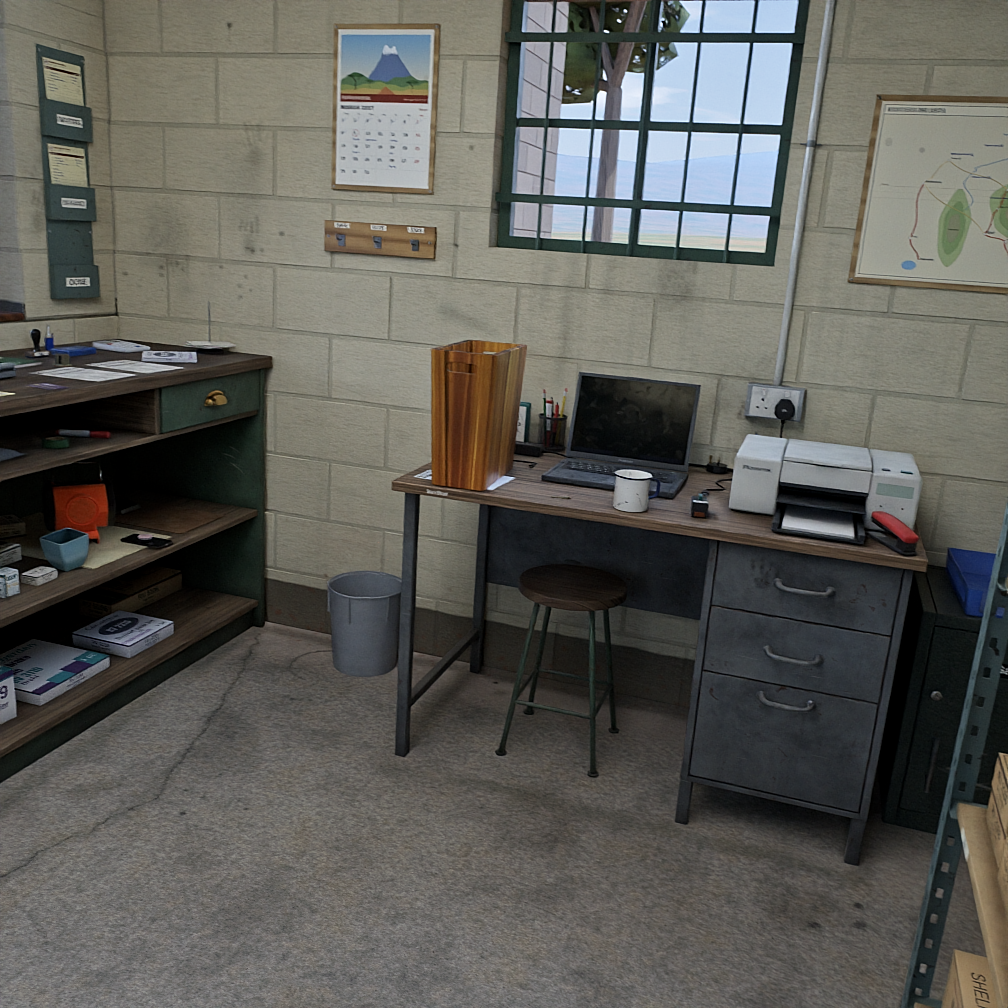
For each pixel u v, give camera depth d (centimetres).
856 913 204.5
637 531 279.4
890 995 182.1
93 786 231.4
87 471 316.3
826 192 246.4
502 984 178.4
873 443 256.6
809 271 251.8
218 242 305.5
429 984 177.3
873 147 239.6
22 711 243.7
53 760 241.2
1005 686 221.2
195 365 276.3
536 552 291.1
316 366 304.3
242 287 306.2
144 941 183.1
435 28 267.1
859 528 208.3
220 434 315.4
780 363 257.3
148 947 181.7
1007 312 239.4
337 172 286.1
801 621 211.0
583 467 251.0
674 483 241.0
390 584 309.2
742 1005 177.3
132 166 308.6
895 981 185.8
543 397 272.3
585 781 247.8
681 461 252.5
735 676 219.0
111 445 247.5
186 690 281.5
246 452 313.8
